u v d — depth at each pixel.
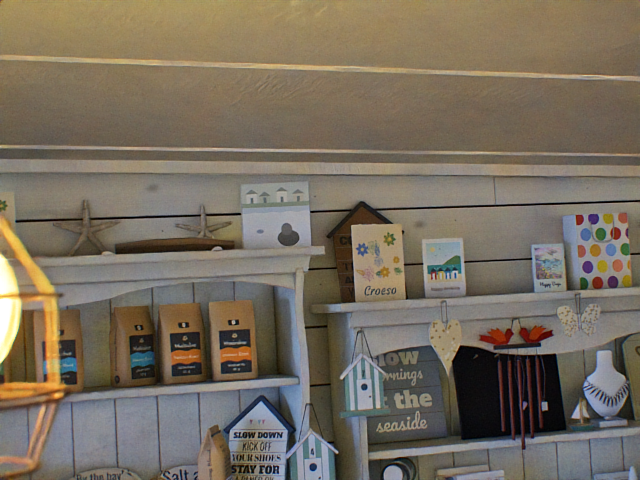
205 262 2.844
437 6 1.574
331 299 3.191
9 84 2.018
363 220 3.206
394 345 3.000
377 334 2.989
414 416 3.162
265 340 3.115
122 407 3.001
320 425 3.161
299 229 2.937
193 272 2.853
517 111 2.433
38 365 2.775
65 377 2.786
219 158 3.040
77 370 2.793
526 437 3.090
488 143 2.894
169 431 3.030
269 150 2.887
